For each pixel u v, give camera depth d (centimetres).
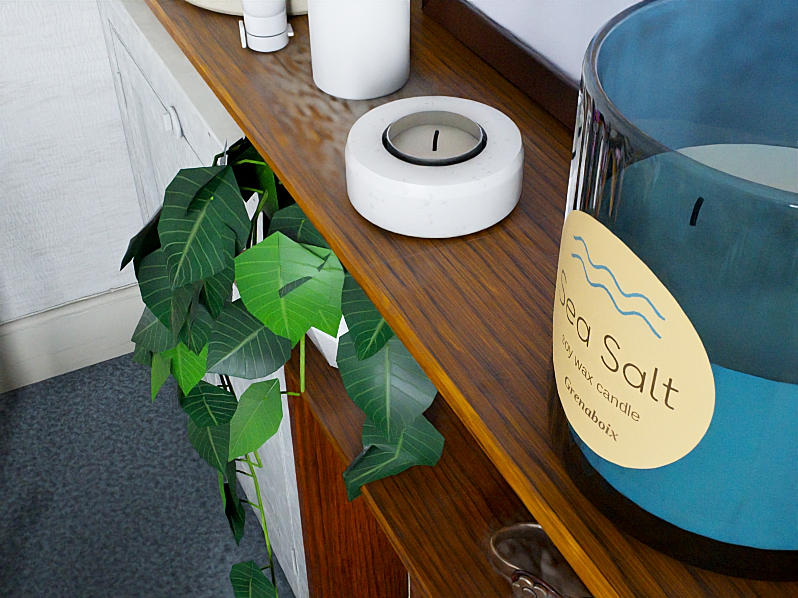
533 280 37.8
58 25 180.5
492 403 32.9
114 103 193.5
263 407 65.1
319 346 70.5
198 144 139.4
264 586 83.7
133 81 171.4
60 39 182.0
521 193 42.2
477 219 39.4
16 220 198.2
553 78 46.0
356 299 57.9
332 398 69.1
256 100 48.6
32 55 181.4
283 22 51.9
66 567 183.2
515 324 35.9
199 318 67.6
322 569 105.9
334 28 46.2
